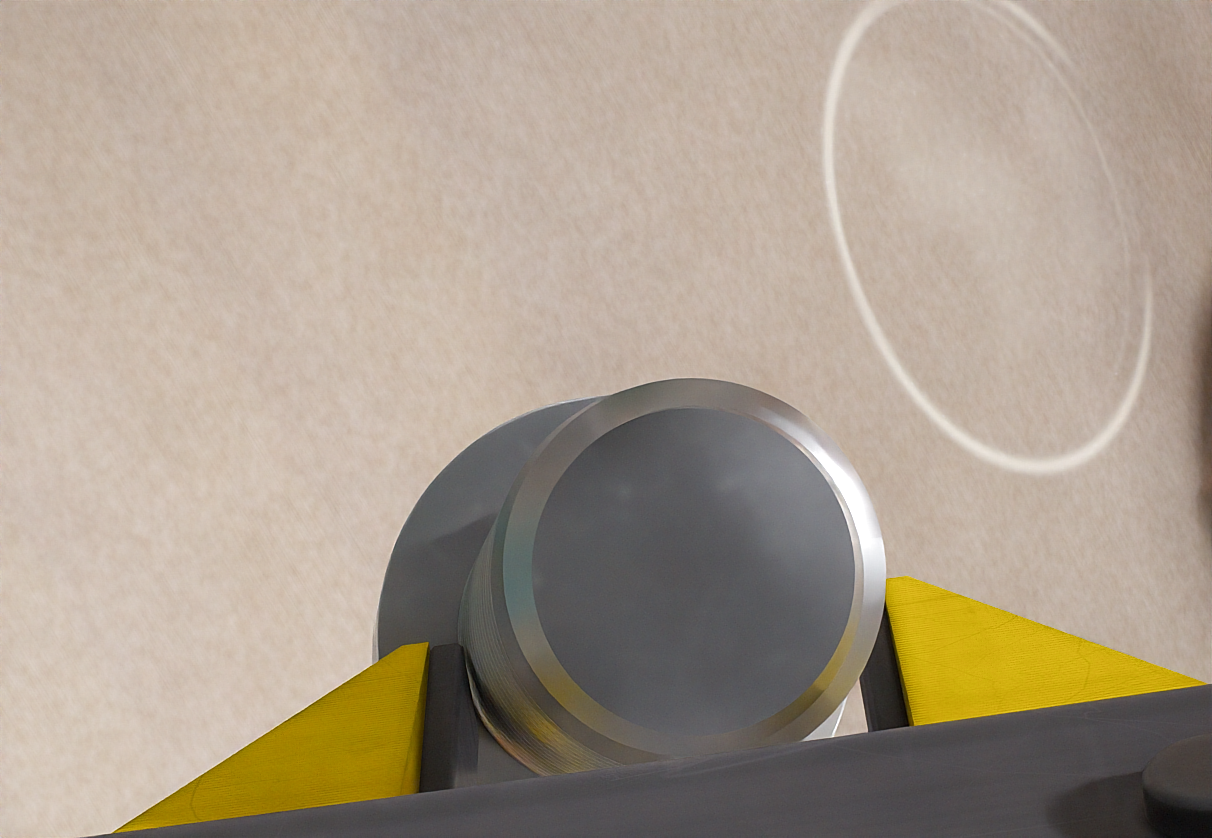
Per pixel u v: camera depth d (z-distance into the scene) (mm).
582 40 375
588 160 371
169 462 322
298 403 335
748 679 173
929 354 405
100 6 328
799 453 174
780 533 174
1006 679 185
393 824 144
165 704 315
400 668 202
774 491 174
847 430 391
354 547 336
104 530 315
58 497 312
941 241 411
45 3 323
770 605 173
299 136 343
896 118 411
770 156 393
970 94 422
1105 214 436
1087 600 416
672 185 380
